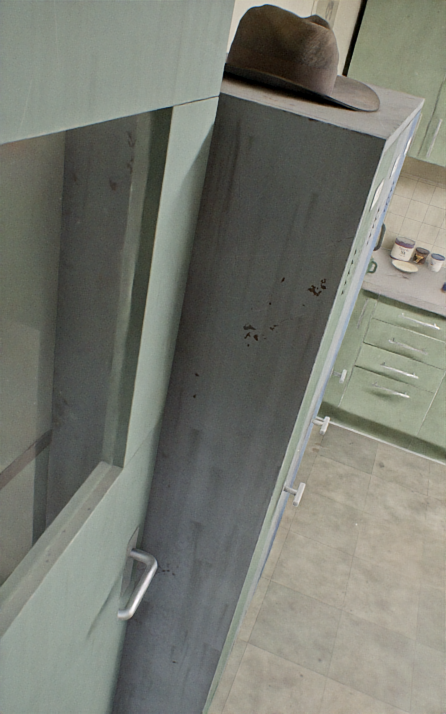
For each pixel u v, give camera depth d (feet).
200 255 2.918
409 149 9.126
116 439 2.765
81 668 3.314
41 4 1.166
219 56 2.279
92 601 3.071
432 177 10.310
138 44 1.610
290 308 2.901
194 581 4.024
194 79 2.100
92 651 3.446
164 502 3.768
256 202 2.714
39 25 1.181
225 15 2.198
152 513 3.847
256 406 3.223
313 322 2.898
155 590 4.192
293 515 8.914
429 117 8.975
